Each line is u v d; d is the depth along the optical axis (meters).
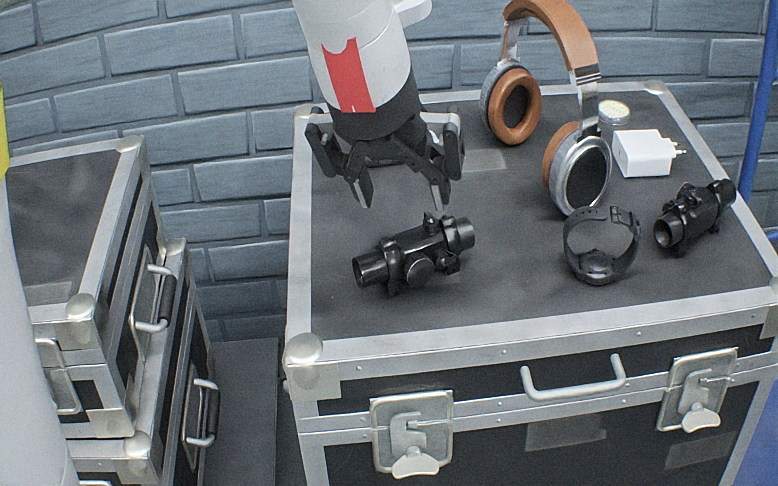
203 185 1.206
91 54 1.057
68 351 0.757
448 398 0.743
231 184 1.210
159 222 1.071
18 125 1.102
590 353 0.739
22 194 0.916
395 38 0.532
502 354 0.722
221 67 1.099
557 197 0.824
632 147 0.907
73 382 0.785
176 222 1.242
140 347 0.901
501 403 0.762
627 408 0.795
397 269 0.748
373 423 0.752
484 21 1.099
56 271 0.794
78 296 0.755
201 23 1.055
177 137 1.153
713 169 0.919
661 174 0.907
